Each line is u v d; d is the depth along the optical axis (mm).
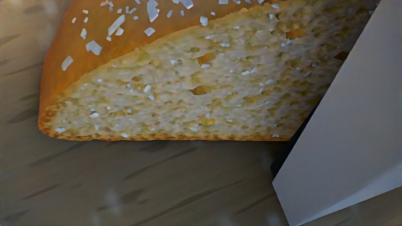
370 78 65
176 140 112
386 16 58
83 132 107
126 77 96
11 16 113
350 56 67
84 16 99
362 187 75
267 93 103
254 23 89
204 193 110
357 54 66
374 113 67
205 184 111
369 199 116
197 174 111
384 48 61
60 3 116
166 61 93
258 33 90
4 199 104
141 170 110
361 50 65
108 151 109
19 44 112
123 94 99
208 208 110
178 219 108
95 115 103
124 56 92
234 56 94
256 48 93
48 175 106
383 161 68
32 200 105
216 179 112
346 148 76
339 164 79
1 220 103
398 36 58
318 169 86
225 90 101
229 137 113
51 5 115
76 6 103
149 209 108
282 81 101
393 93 62
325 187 86
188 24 88
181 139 111
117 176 108
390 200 117
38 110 109
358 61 66
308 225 112
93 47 95
